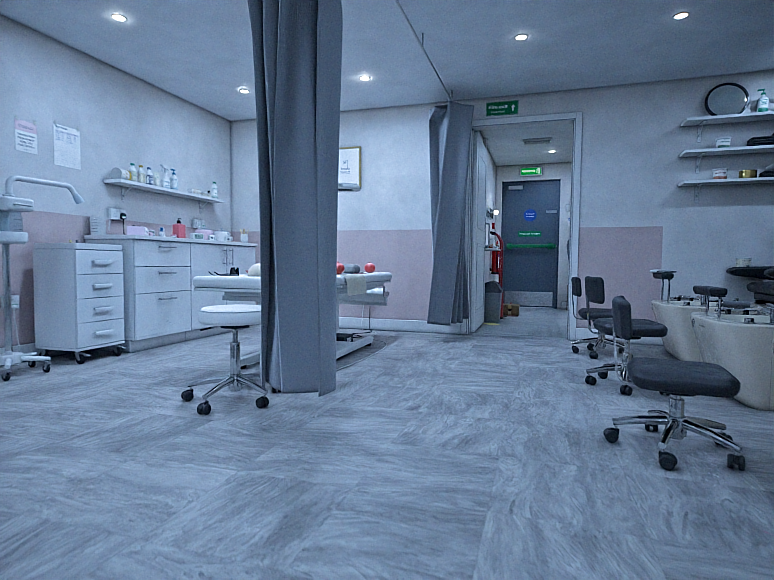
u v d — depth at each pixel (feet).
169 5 10.037
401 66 12.950
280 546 3.985
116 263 11.646
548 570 3.713
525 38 11.284
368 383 9.339
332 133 6.951
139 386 8.994
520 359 11.839
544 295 25.788
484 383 9.430
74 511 4.532
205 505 4.643
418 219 16.177
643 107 14.057
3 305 9.764
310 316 6.756
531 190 25.761
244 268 16.394
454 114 14.275
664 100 13.893
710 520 4.482
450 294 14.368
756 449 6.228
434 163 14.605
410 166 16.181
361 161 16.689
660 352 13.014
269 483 5.105
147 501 4.717
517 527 4.305
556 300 25.586
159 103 14.824
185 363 11.029
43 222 11.494
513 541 4.089
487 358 11.919
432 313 14.210
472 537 4.139
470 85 14.282
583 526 4.338
